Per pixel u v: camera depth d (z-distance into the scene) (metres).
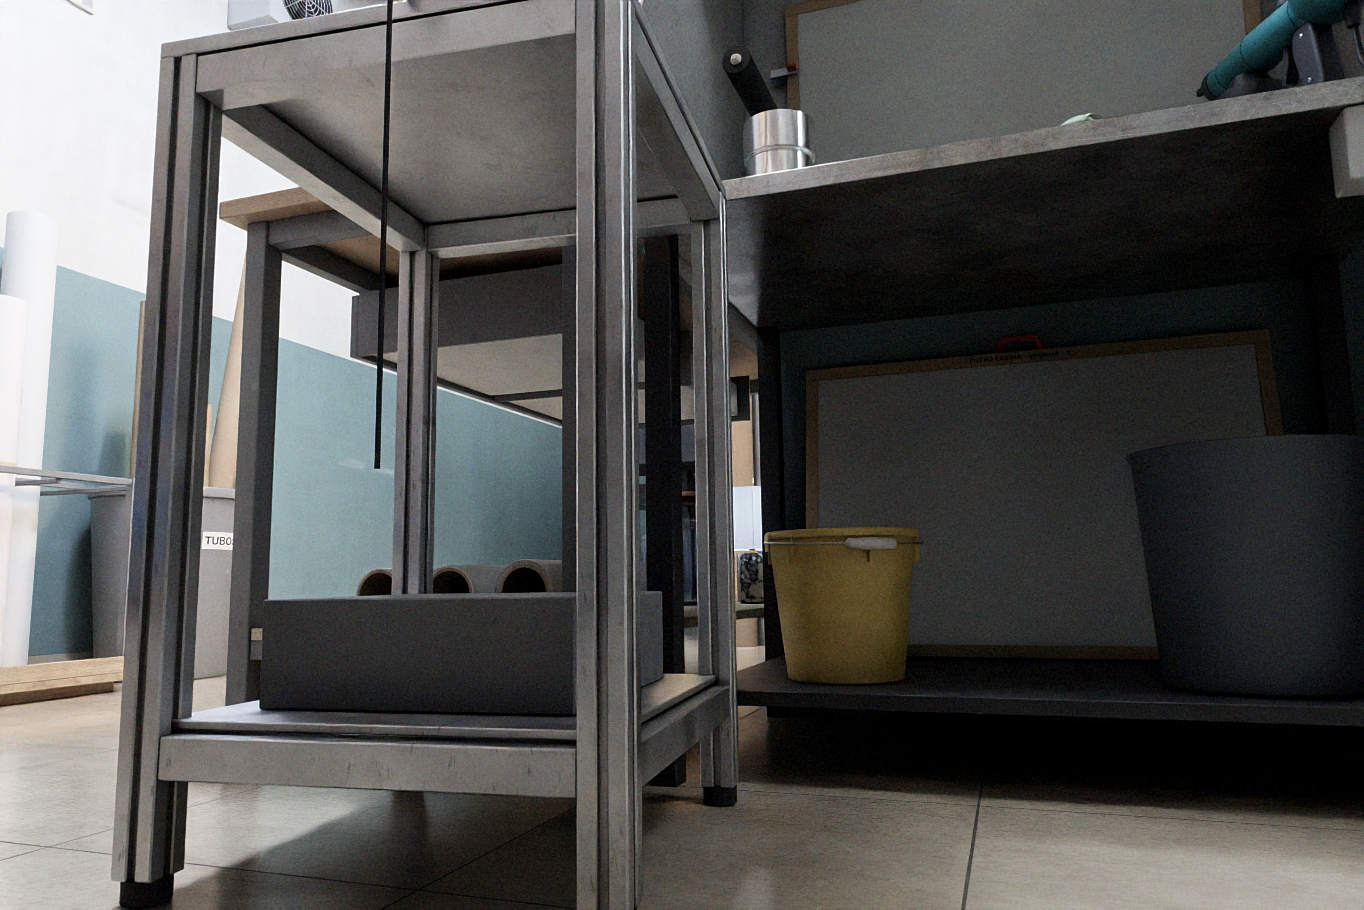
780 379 1.884
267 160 0.997
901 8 1.765
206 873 0.865
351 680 0.839
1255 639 1.075
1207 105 1.063
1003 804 1.084
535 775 0.702
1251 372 1.589
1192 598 1.126
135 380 2.748
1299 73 1.174
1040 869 0.843
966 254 1.475
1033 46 1.673
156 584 0.800
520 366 1.891
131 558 0.809
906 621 1.310
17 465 2.426
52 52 2.795
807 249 1.442
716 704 1.021
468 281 1.671
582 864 0.683
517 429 5.335
